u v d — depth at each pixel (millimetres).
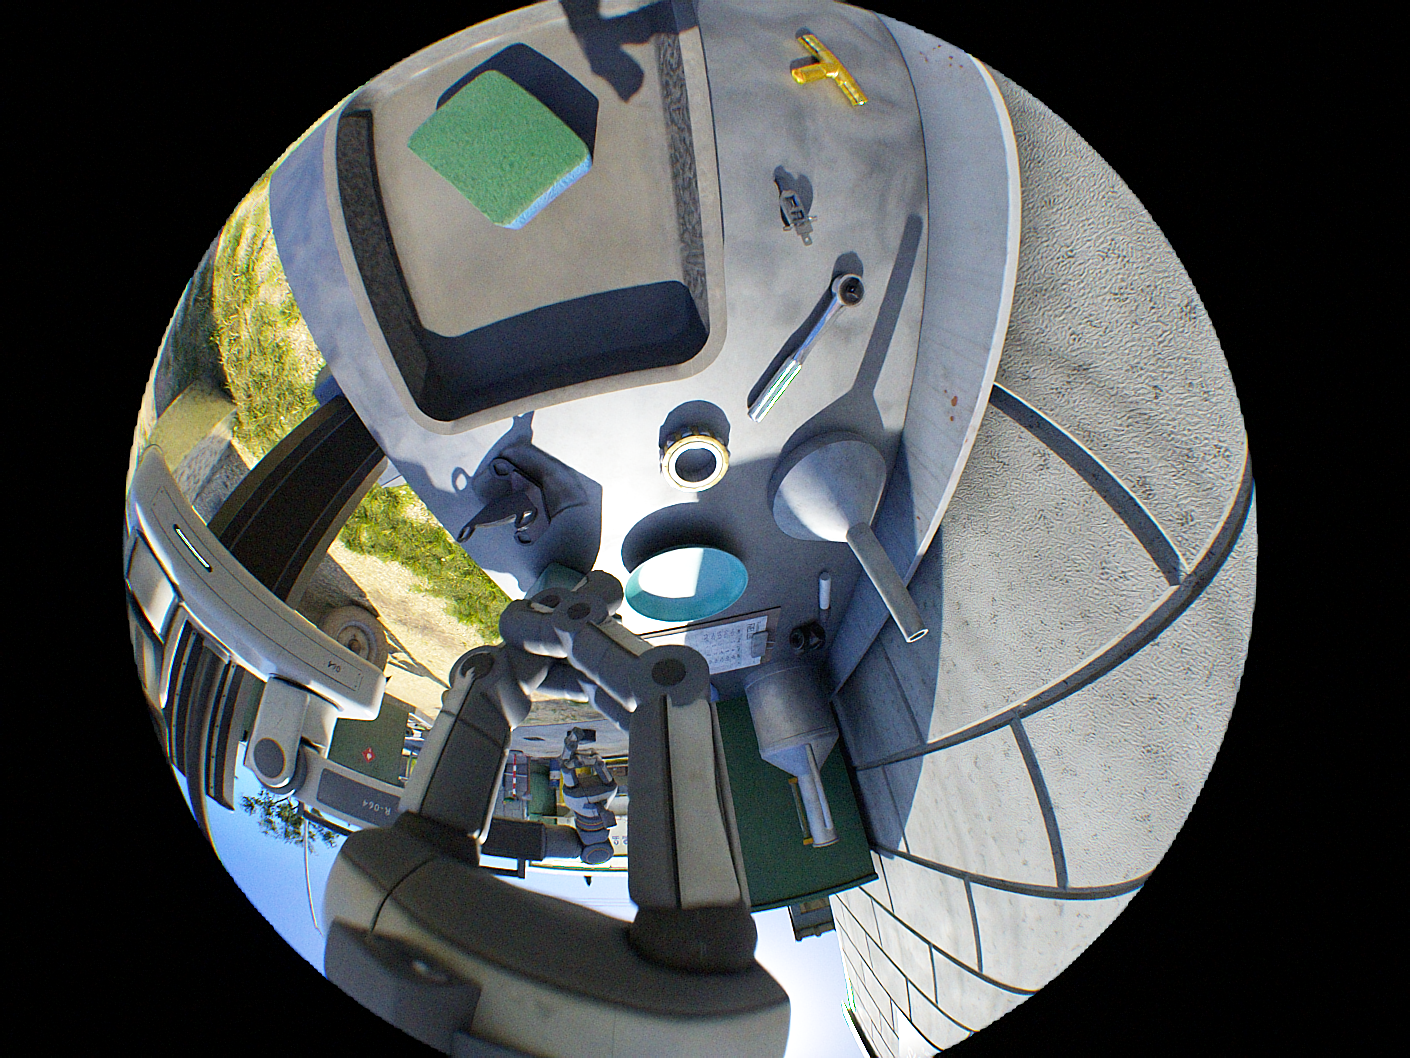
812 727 581
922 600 371
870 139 98
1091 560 130
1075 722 135
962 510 270
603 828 433
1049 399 139
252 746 144
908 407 266
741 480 312
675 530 348
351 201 60
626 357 196
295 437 412
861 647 513
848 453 271
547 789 5855
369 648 1571
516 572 357
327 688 291
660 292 179
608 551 355
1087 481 125
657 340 201
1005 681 227
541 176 95
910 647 415
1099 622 123
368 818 238
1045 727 168
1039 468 166
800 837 618
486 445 240
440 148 62
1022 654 205
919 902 326
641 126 95
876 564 246
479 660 82
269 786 140
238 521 261
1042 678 179
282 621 243
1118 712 94
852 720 701
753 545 385
